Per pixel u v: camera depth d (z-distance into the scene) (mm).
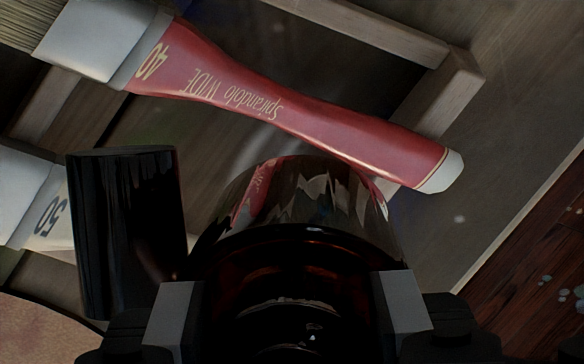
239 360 199
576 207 1655
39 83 524
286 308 203
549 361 178
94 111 561
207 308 215
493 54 555
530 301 1731
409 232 601
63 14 489
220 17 540
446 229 601
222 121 566
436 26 547
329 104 521
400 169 534
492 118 572
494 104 568
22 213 534
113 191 320
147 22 492
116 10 489
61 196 531
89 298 328
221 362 204
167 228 325
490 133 575
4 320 611
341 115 521
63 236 542
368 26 533
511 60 557
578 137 579
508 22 547
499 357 168
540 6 544
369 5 540
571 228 1673
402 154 530
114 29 493
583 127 576
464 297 1722
